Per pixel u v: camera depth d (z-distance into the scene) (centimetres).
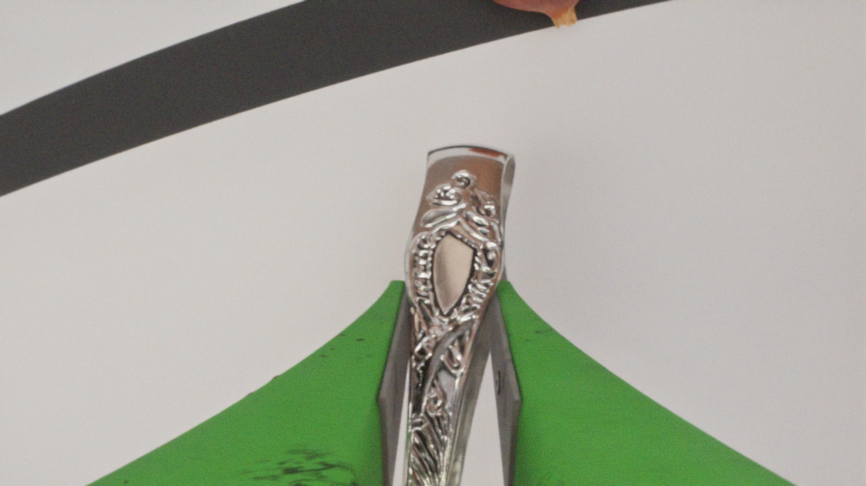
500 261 15.0
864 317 21.0
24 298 23.1
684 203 21.2
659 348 21.7
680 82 20.8
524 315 13.4
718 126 20.9
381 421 10.2
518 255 21.7
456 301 14.6
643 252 21.4
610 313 21.7
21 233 22.9
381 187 21.8
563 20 19.7
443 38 21.2
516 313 13.6
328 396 9.8
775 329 21.3
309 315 22.3
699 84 20.8
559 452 8.2
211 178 22.2
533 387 10.1
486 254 15.1
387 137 21.6
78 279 22.8
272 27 21.5
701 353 21.6
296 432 8.7
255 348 22.6
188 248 22.4
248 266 22.3
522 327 12.7
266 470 7.7
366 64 21.5
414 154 21.6
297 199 22.0
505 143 21.4
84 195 22.5
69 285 22.9
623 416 9.0
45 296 23.0
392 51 21.4
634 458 7.9
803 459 21.6
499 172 16.1
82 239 22.7
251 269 22.3
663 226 21.3
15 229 22.9
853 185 20.7
